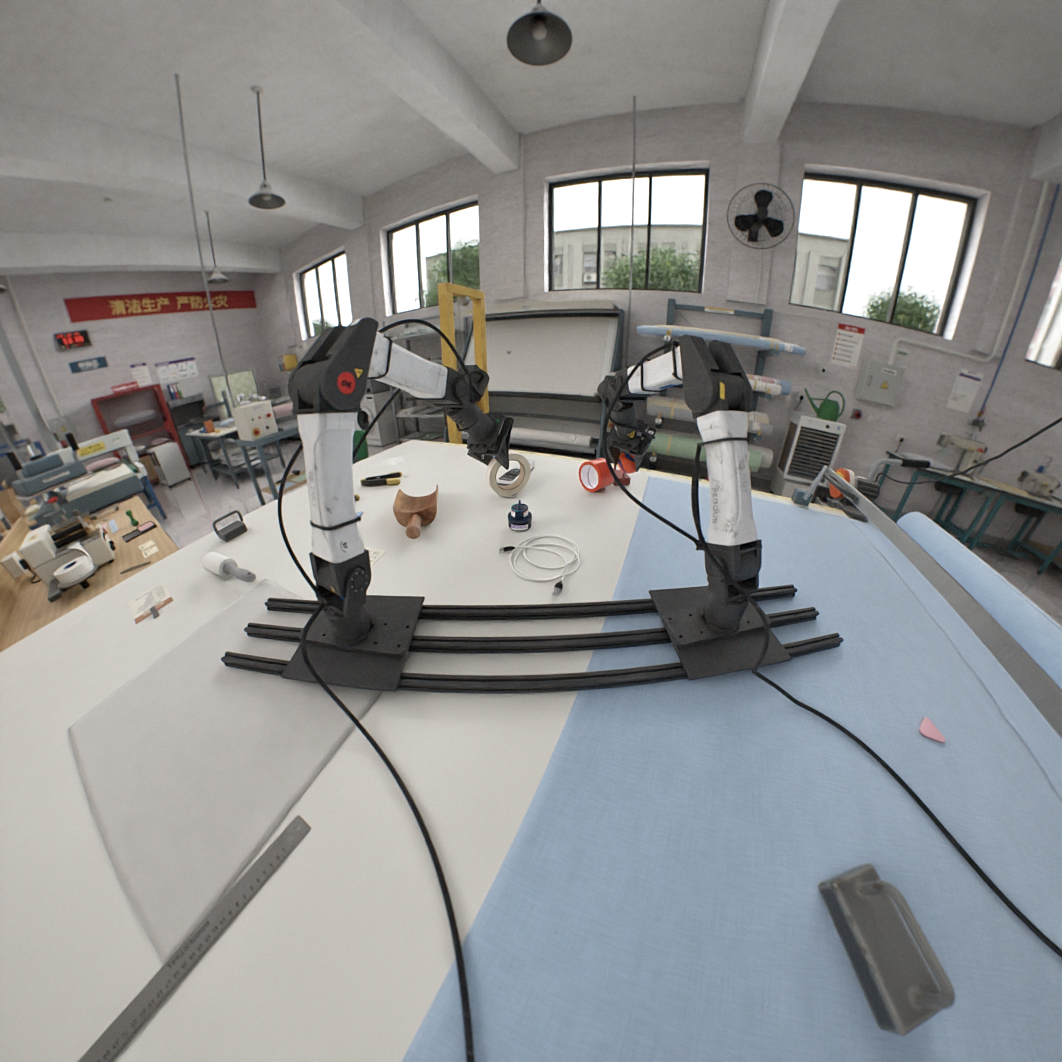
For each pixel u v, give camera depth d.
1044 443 1.434
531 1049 0.105
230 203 2.108
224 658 0.400
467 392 0.562
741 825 0.242
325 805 0.266
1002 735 0.219
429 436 4.585
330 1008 0.114
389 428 4.775
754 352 2.666
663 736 0.351
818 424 2.404
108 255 2.108
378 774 0.308
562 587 0.609
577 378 3.066
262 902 0.169
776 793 0.263
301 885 0.191
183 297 3.880
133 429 3.779
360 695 0.400
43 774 0.182
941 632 0.406
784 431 2.880
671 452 3.051
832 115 1.253
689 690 0.406
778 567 0.646
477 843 0.251
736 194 1.799
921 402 2.022
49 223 1.353
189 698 0.344
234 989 0.106
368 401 4.398
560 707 0.400
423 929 0.178
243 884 0.177
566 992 0.138
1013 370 1.408
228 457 3.274
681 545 0.739
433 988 0.138
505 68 1.454
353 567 0.413
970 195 1.067
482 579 0.642
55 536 0.557
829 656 0.418
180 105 0.942
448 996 0.134
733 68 1.199
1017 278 1.076
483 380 0.621
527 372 3.271
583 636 0.484
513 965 0.157
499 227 2.975
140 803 0.206
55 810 0.159
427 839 0.246
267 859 0.203
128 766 0.235
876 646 0.415
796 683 0.387
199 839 0.198
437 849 0.243
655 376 0.523
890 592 0.531
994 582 0.408
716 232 2.247
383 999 0.126
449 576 0.650
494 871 0.228
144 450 3.787
